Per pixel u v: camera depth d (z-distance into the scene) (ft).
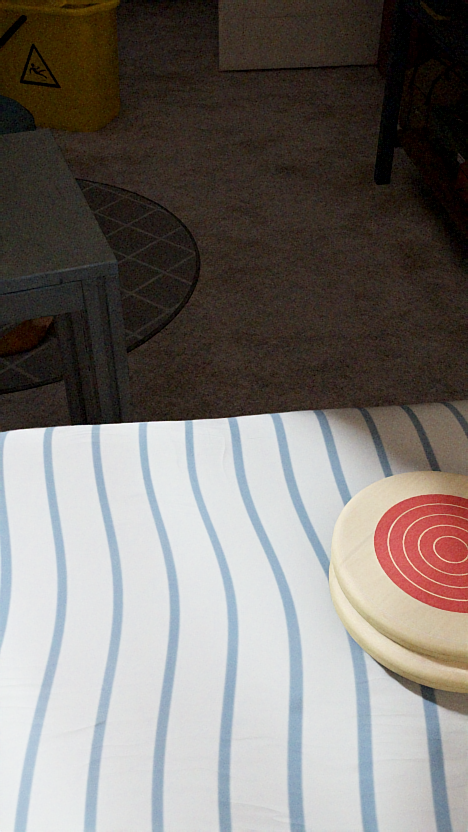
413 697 1.078
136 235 8.125
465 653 1.038
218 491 1.363
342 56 11.881
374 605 1.084
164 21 13.764
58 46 9.490
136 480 1.380
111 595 1.201
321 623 1.165
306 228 8.285
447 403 1.560
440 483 1.260
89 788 0.987
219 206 8.650
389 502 1.227
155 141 9.952
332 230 8.254
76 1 9.298
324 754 1.019
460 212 7.339
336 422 1.504
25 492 1.356
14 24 9.365
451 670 1.047
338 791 0.985
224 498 1.351
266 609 1.183
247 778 0.996
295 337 6.833
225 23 11.394
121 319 3.003
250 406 6.148
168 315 7.045
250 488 1.368
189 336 6.840
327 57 11.862
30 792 0.983
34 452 1.415
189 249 7.916
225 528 1.300
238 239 8.108
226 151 9.734
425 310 7.147
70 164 9.436
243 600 1.195
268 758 1.015
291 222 8.382
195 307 7.176
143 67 12.004
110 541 1.279
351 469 1.403
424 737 1.037
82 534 1.289
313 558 1.254
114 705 1.068
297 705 1.069
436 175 7.926
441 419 1.506
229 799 0.977
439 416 1.514
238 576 1.228
